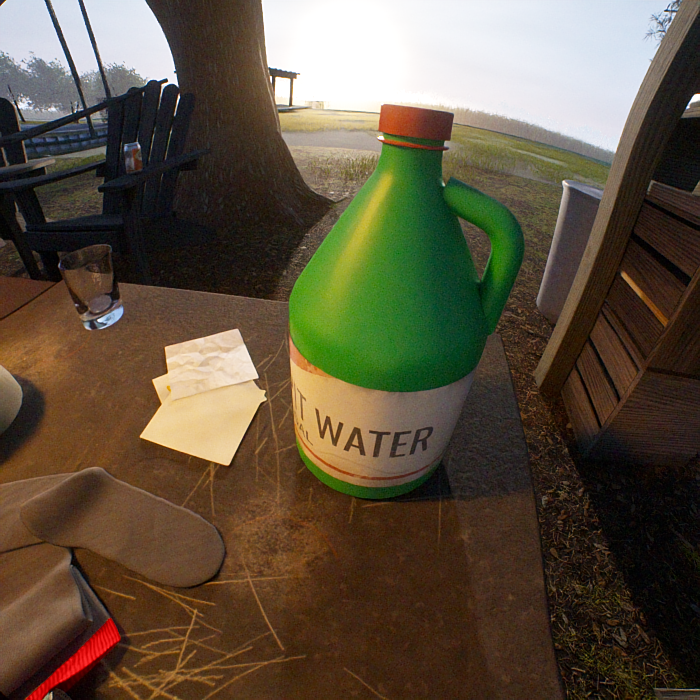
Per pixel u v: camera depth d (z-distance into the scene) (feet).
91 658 0.559
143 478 0.953
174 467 1.006
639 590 2.079
